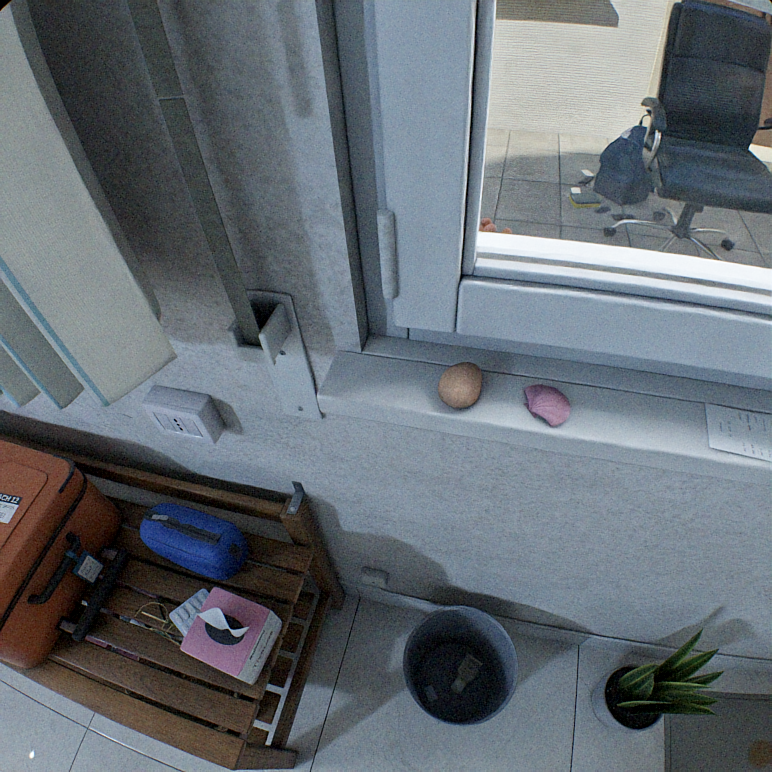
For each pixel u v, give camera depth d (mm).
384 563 1061
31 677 747
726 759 955
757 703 1028
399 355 532
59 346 350
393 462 710
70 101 377
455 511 782
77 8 310
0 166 260
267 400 665
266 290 502
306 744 1063
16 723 1071
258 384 640
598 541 744
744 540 643
